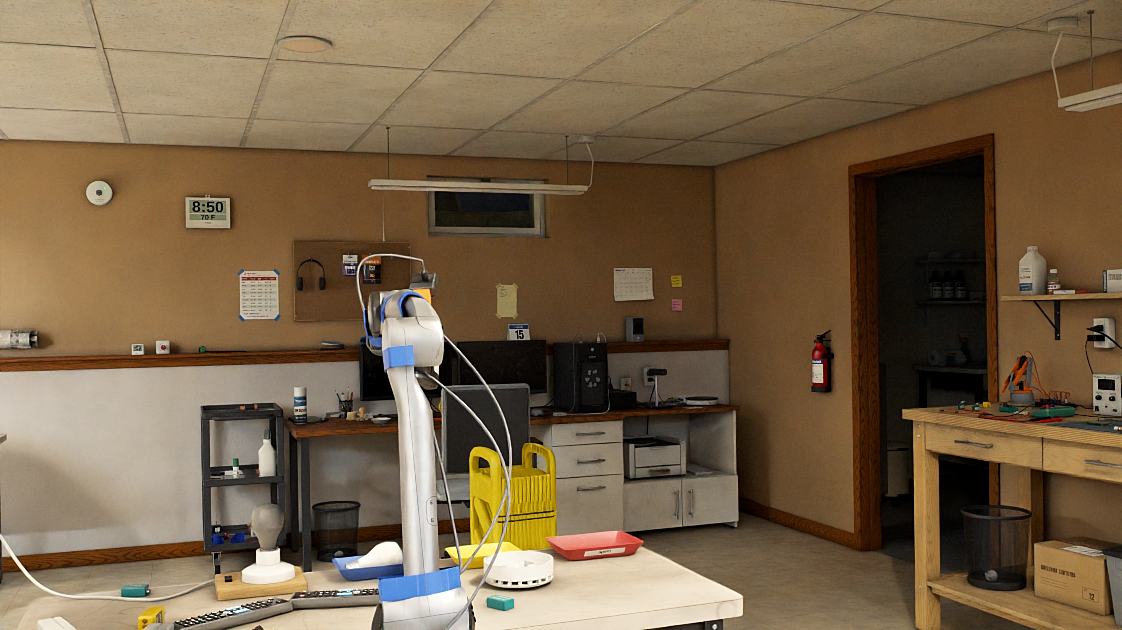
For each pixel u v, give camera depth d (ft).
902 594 15.270
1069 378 13.764
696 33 11.947
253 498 18.877
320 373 19.326
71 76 13.451
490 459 12.538
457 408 15.934
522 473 12.923
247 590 6.061
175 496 18.398
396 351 4.266
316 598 5.810
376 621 4.117
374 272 19.908
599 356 19.316
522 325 20.969
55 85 13.941
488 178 21.282
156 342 18.522
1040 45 12.668
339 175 19.966
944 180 24.548
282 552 18.718
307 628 5.461
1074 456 11.066
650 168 22.333
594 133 18.482
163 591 6.241
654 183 22.364
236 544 16.983
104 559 17.940
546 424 18.745
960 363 23.932
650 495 19.415
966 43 12.496
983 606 12.474
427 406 4.309
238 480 17.004
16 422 17.496
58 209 18.199
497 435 16.109
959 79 14.519
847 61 13.390
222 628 5.426
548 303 21.475
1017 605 12.111
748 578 16.377
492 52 12.668
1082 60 13.461
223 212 19.082
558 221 21.568
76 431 17.830
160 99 14.977
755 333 21.344
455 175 20.789
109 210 18.498
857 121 17.675
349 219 20.028
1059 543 12.454
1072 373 13.716
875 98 15.765
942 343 24.487
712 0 10.685
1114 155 13.033
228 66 13.110
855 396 18.134
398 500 19.830
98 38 11.627
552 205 21.523
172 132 17.625
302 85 14.268
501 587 6.239
